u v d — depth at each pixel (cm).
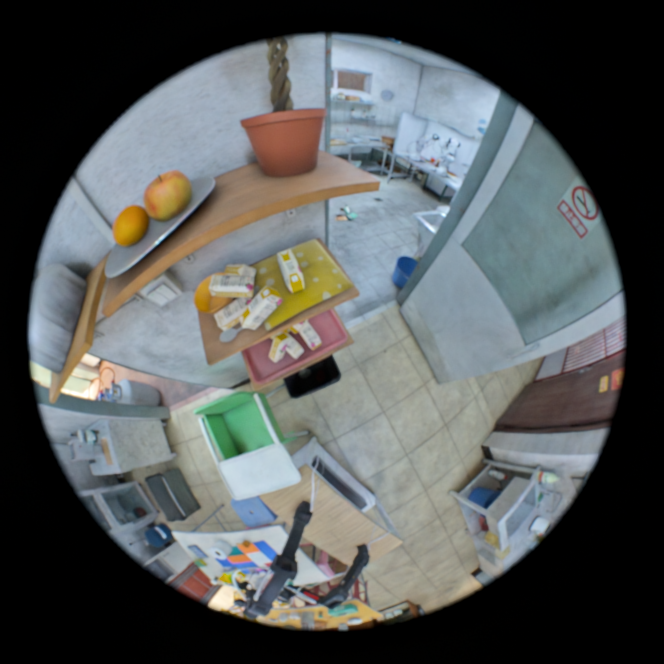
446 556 72.4
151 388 135.3
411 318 167.4
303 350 65.7
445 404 149.4
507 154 26.4
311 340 62.6
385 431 142.8
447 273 103.8
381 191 280.4
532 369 156.5
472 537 71.4
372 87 129.9
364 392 155.8
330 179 19.2
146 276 14.7
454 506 105.6
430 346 152.3
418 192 291.5
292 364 62.7
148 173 13.4
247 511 80.1
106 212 12.0
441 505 108.7
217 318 38.4
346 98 149.8
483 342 92.0
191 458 125.8
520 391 147.2
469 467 122.0
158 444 108.0
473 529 75.9
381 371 162.4
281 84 7.5
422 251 206.7
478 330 93.8
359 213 246.7
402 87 123.3
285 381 108.6
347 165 21.6
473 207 62.3
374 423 145.7
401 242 224.1
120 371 152.0
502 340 76.5
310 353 65.2
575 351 87.4
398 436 140.7
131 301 29.7
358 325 178.6
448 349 129.3
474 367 105.1
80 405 38.2
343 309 184.8
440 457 130.2
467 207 68.8
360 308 185.2
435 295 124.0
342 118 199.9
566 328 34.0
